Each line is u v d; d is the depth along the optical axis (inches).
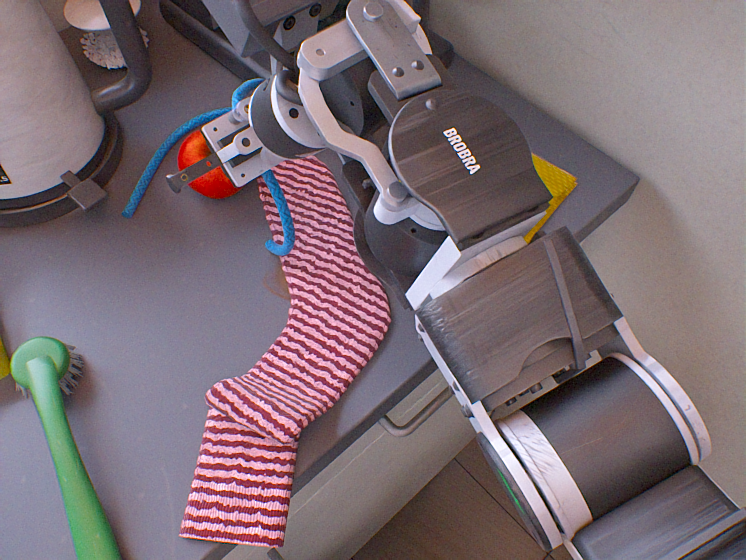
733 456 31.81
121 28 21.05
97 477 18.40
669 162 24.72
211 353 20.60
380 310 21.28
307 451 18.94
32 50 19.55
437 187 10.42
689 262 26.82
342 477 26.50
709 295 27.02
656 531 9.83
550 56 26.13
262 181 24.19
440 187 10.43
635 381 10.40
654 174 25.58
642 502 10.17
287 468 18.36
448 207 10.32
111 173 24.38
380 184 11.01
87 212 23.61
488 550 50.68
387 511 43.66
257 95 15.55
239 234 23.21
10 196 22.16
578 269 10.52
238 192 24.28
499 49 28.02
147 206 23.82
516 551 50.68
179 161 22.66
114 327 21.04
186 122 25.73
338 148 11.17
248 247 22.91
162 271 22.27
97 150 23.58
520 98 27.46
